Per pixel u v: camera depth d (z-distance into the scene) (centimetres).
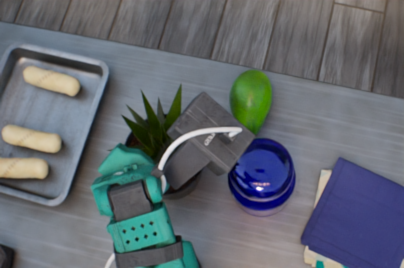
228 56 179.7
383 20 183.2
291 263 83.3
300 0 184.9
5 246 81.4
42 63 91.2
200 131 53.9
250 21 182.9
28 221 84.9
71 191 86.1
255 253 83.7
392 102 89.8
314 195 85.9
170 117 76.9
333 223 83.5
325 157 87.5
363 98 89.9
